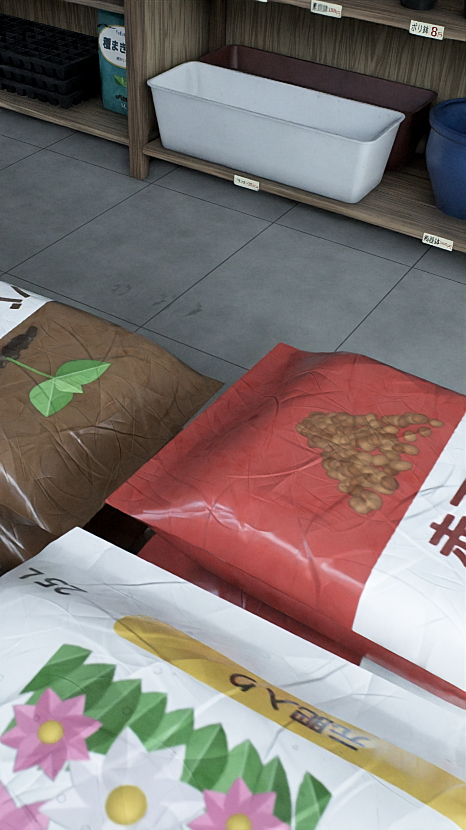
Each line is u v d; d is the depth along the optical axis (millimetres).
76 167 2564
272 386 979
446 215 2206
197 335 1937
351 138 2101
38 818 478
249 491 789
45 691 538
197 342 1917
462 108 2206
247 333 1950
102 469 1024
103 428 1050
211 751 512
